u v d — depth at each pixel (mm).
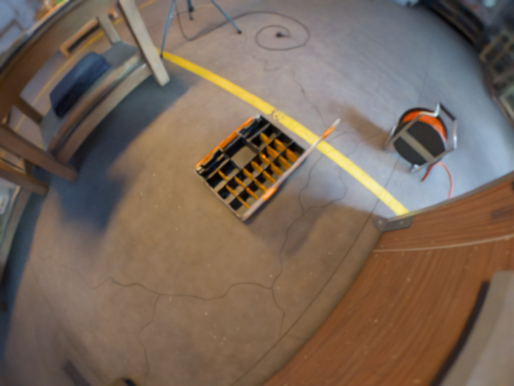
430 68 1199
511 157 957
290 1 1438
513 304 87
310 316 714
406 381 196
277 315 720
